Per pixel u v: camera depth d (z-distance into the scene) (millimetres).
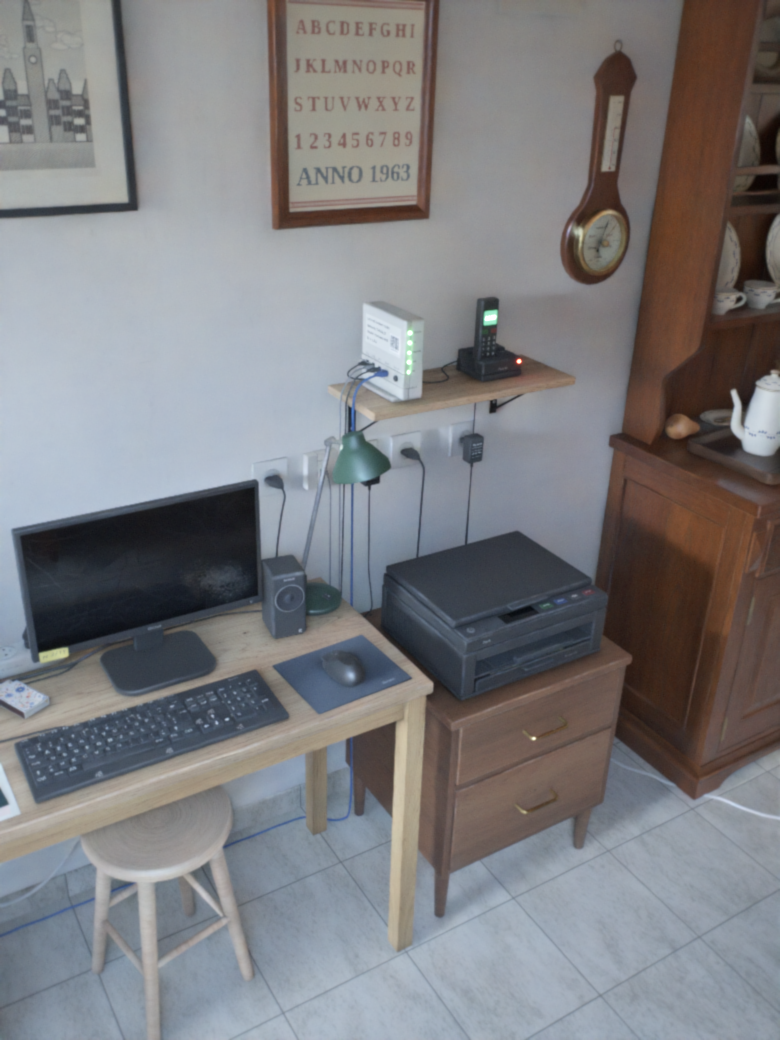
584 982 2123
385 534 2372
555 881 2377
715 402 2789
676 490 2487
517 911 2291
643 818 2581
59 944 2169
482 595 2091
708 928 2264
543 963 2163
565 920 2272
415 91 1937
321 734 1803
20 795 1560
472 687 2027
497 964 2157
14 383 1763
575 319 2421
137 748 1639
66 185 1671
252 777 2458
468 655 1982
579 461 2633
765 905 2330
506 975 2133
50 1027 1988
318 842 2468
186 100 1726
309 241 1958
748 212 2262
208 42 1707
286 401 2077
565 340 2431
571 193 2259
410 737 1911
